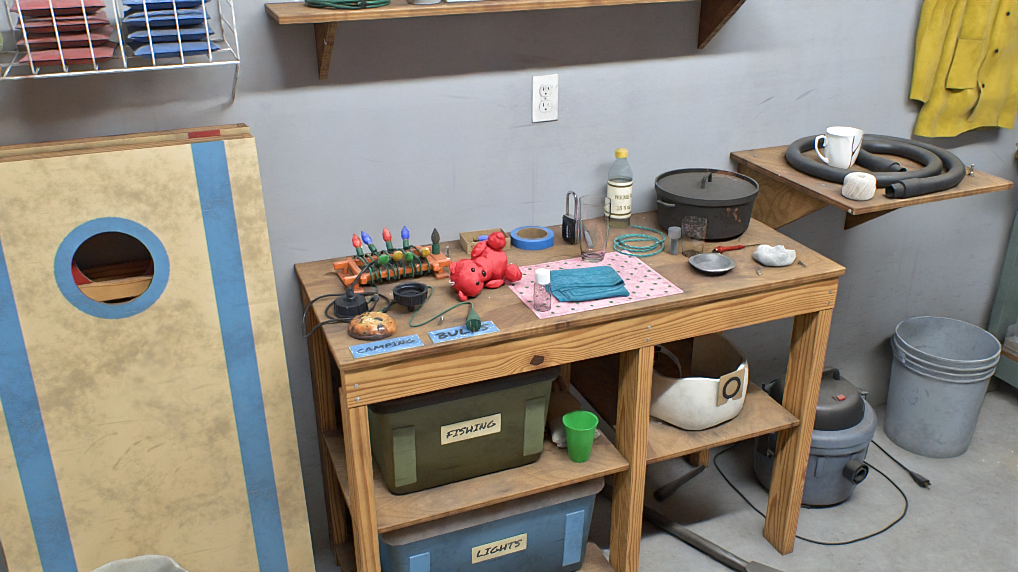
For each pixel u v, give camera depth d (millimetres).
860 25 2484
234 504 1995
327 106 2015
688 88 2354
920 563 2424
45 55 1578
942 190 2176
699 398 2180
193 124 1922
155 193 1764
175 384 1876
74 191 1709
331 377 2187
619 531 2231
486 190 2247
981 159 2870
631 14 2209
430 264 2035
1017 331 3290
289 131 2005
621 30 2216
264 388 1950
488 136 2192
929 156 2319
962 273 3050
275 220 2072
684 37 2290
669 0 2012
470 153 2191
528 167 2266
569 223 2213
